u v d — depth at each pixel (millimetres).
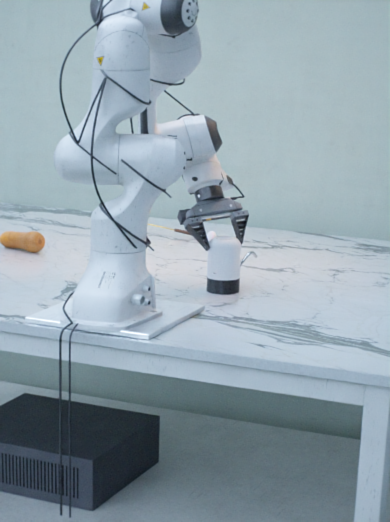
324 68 3425
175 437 3437
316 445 3398
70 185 3847
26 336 2402
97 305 2332
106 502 2966
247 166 3585
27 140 3879
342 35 3382
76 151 2337
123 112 2310
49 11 3749
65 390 4019
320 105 3453
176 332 2358
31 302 2562
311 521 2882
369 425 2152
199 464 3236
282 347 2272
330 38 3398
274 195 3569
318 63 3429
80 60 3740
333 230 3516
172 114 3650
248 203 3609
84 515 2884
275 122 3520
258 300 2632
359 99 3402
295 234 3412
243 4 3483
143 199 2364
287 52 3460
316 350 2257
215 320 2455
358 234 3487
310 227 3544
